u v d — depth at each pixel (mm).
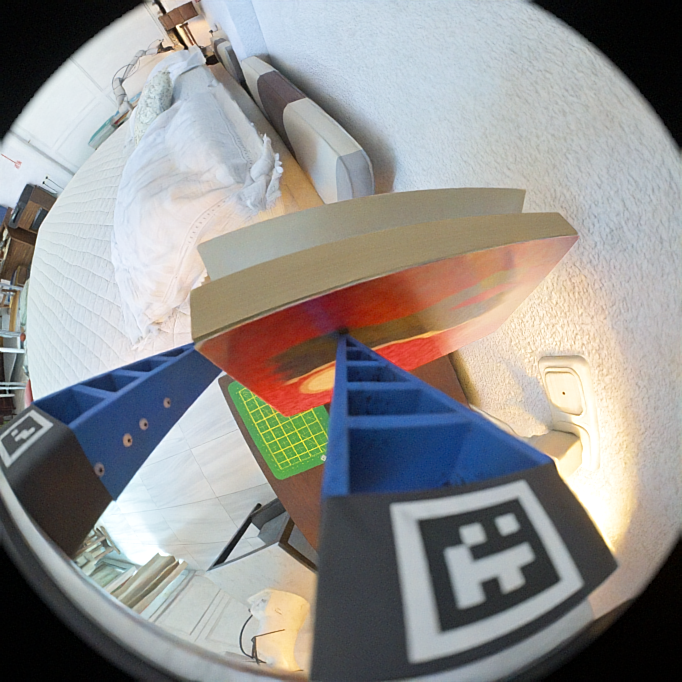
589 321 146
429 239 83
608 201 75
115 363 571
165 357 71
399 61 149
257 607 427
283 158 588
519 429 352
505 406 382
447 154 221
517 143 124
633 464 92
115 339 582
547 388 232
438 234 85
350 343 91
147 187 292
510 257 95
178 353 81
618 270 94
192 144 277
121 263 438
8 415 1140
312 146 346
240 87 647
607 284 111
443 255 80
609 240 92
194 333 68
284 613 391
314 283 74
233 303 72
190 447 1093
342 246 81
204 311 71
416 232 85
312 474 488
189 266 418
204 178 292
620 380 118
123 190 358
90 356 594
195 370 79
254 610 416
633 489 83
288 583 480
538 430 289
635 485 81
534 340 245
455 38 71
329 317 86
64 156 812
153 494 1095
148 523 1088
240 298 73
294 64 343
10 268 834
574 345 177
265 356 92
